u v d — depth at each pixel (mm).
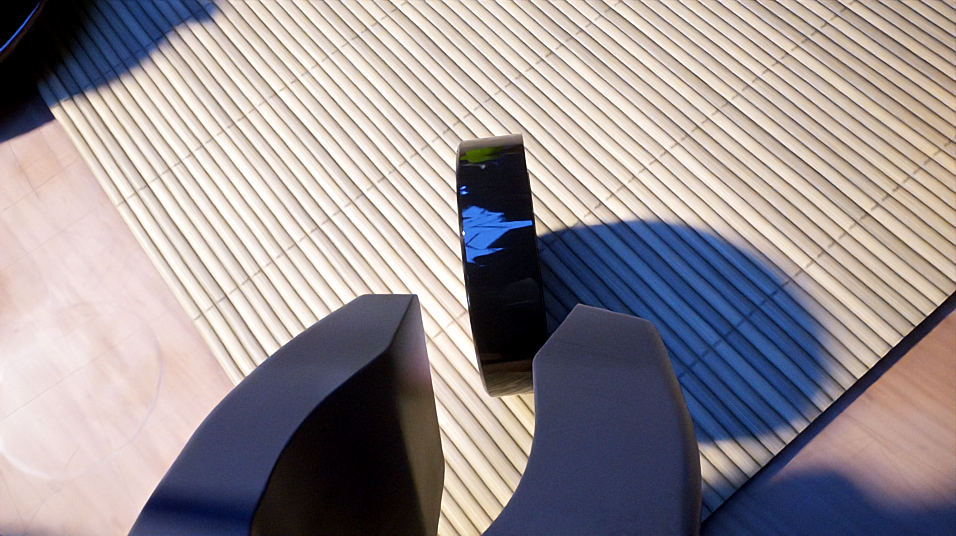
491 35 293
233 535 97
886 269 237
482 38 293
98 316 271
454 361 243
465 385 239
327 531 127
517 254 175
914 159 250
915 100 259
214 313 261
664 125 268
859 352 228
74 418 257
